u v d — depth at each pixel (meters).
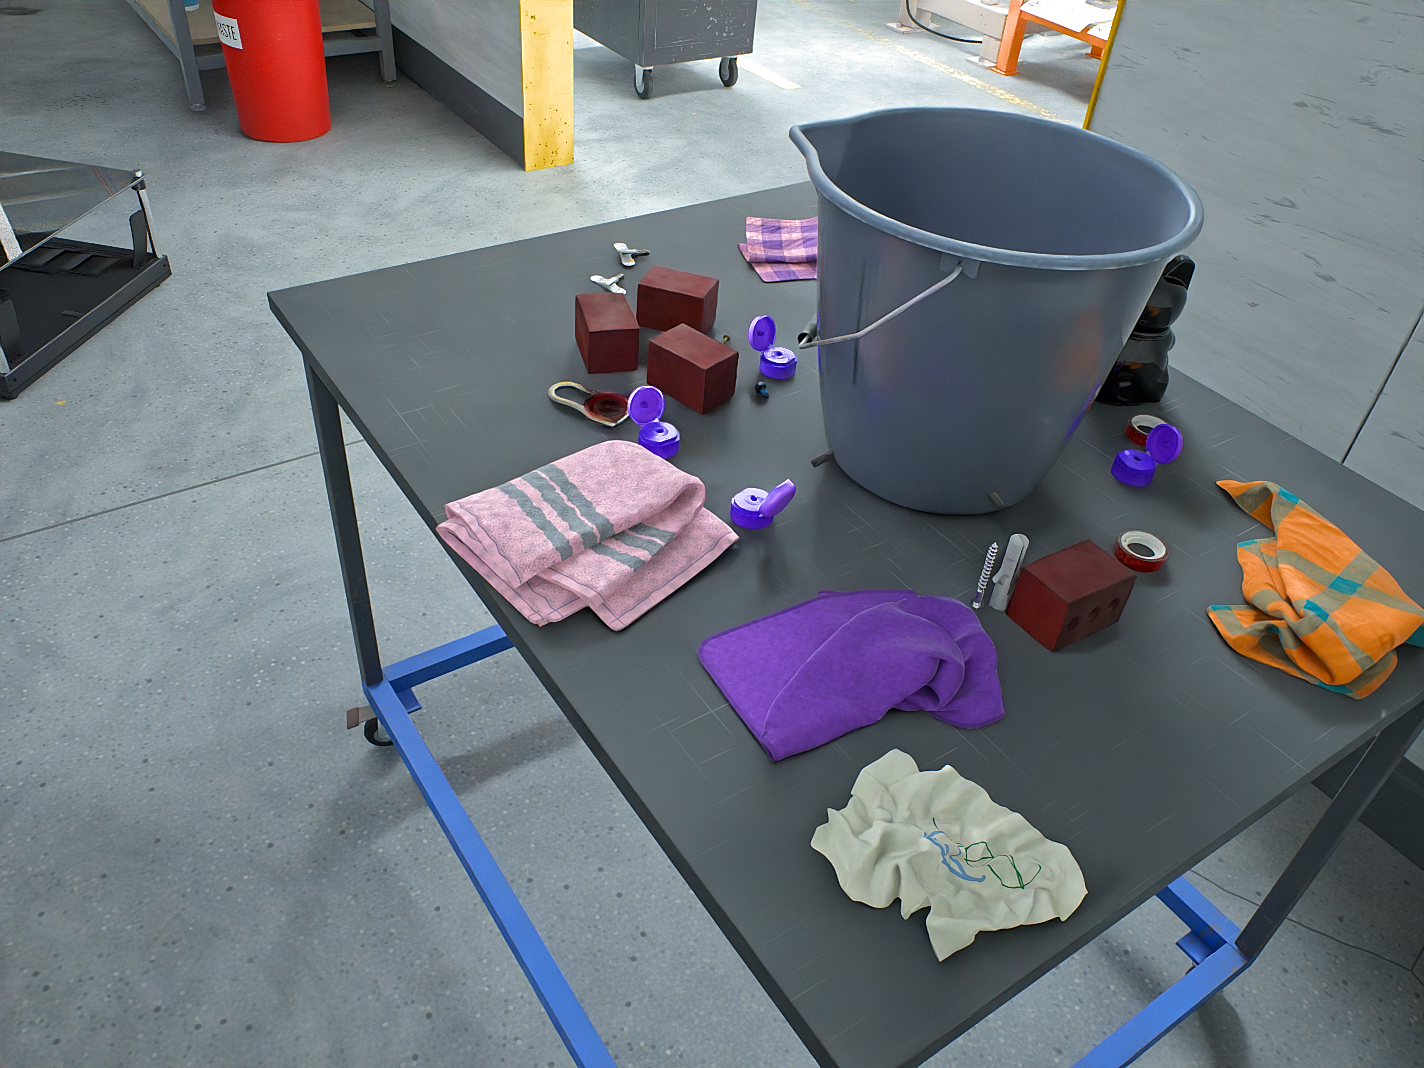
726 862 0.693
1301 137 1.421
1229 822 0.745
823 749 0.768
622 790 0.749
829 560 0.924
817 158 0.876
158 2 3.686
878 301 0.847
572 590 0.842
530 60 3.134
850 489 1.003
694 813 0.719
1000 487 0.946
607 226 1.391
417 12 3.641
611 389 1.102
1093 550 0.878
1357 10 1.322
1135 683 0.839
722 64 4.015
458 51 3.470
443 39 3.536
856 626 0.826
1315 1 1.357
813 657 0.807
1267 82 1.435
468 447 1.010
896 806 0.733
